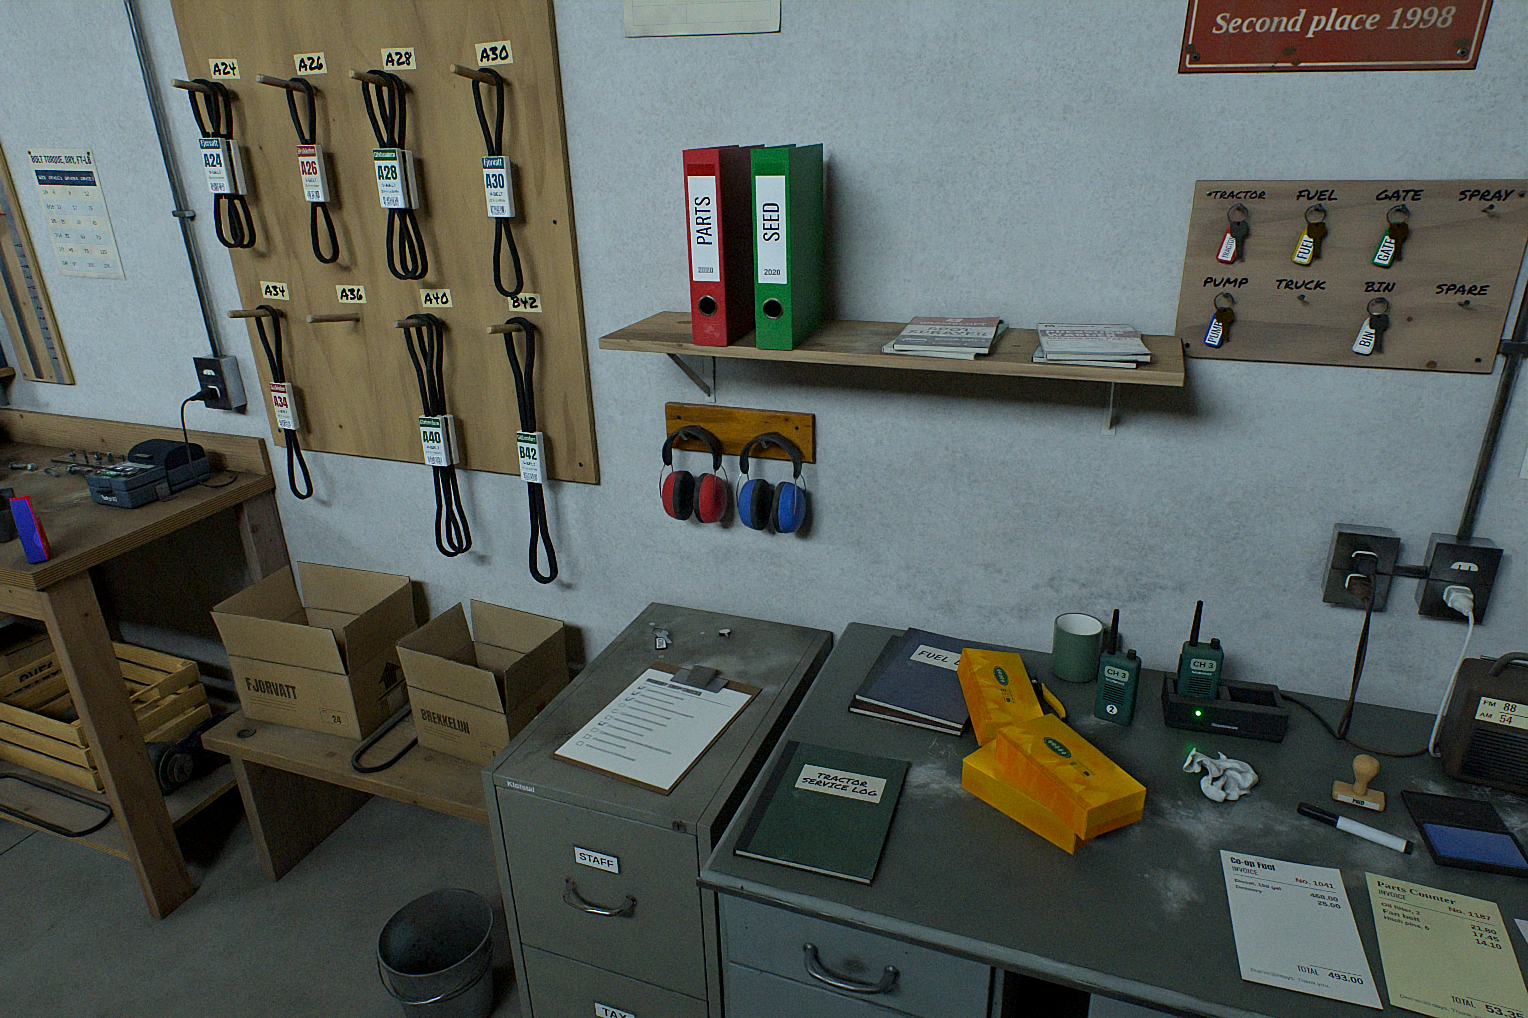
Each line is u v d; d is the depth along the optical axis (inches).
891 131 59.99
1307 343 55.69
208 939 83.91
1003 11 55.37
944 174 59.81
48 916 86.86
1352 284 53.80
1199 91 53.40
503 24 65.61
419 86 69.65
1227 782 54.26
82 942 83.96
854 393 67.32
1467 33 48.31
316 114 73.69
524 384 76.09
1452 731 53.87
